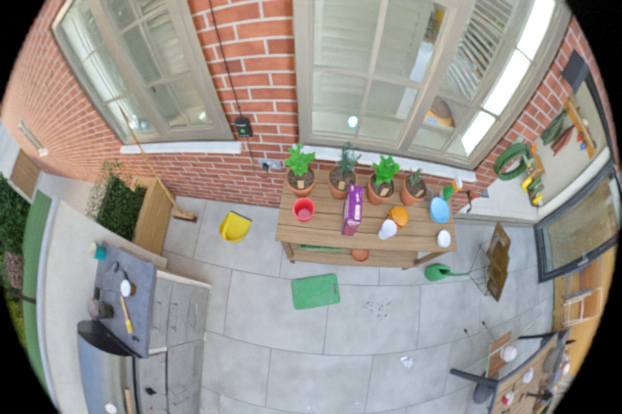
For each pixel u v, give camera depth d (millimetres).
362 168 1255
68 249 558
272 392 1251
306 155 960
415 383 1202
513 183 2057
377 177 982
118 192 1194
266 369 1349
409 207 1106
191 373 1068
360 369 1333
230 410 1130
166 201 1856
